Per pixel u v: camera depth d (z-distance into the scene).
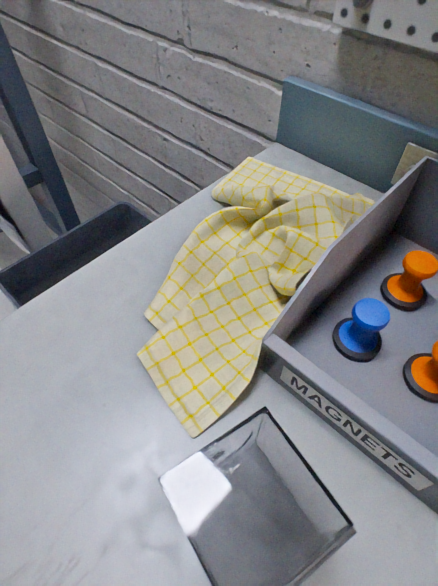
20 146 1.528
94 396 0.318
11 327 0.360
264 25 0.481
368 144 0.455
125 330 0.357
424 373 0.308
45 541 0.255
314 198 0.385
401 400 0.309
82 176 1.243
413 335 0.347
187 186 0.833
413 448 0.241
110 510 0.266
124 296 0.382
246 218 0.405
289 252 0.366
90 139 1.036
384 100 0.433
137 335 0.354
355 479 0.277
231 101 0.596
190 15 0.553
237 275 0.355
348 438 0.291
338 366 0.328
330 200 0.404
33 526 0.261
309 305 0.337
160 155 0.835
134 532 0.258
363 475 0.279
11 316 0.368
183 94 0.665
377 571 0.244
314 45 0.452
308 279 0.287
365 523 0.260
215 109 0.632
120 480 0.278
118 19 0.668
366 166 0.474
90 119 0.966
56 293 0.385
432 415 0.302
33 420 0.306
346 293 0.377
